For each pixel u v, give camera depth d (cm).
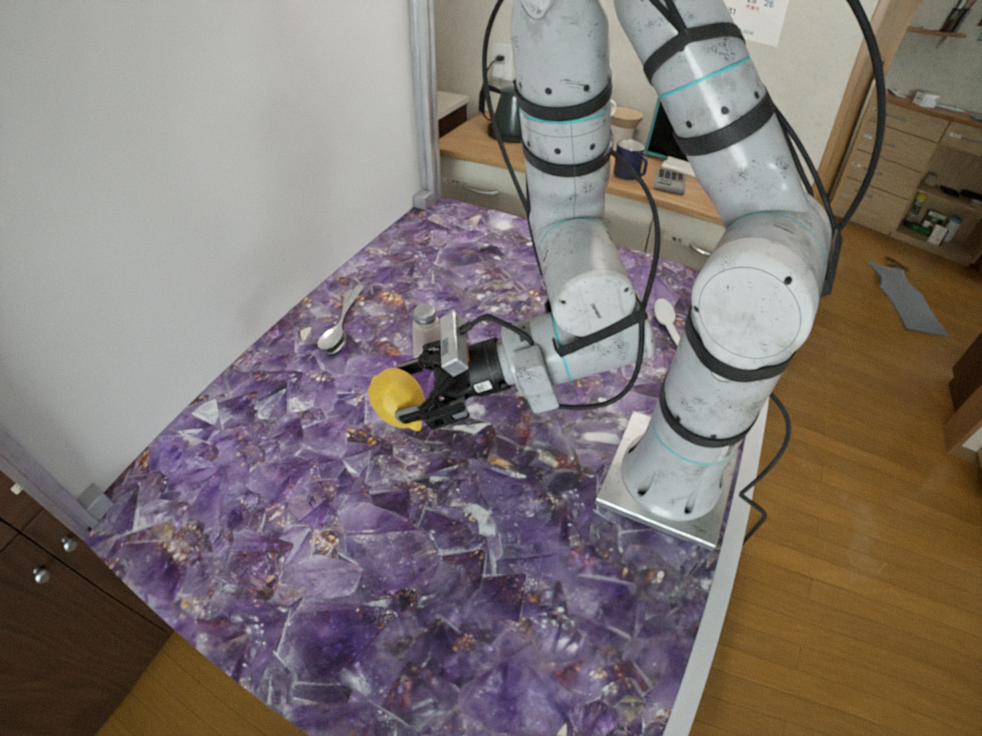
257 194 84.0
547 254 62.9
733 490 75.1
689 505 70.0
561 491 75.5
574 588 65.3
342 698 55.0
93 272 60.5
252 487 75.0
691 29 38.5
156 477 75.3
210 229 77.6
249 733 107.6
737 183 46.1
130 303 68.1
